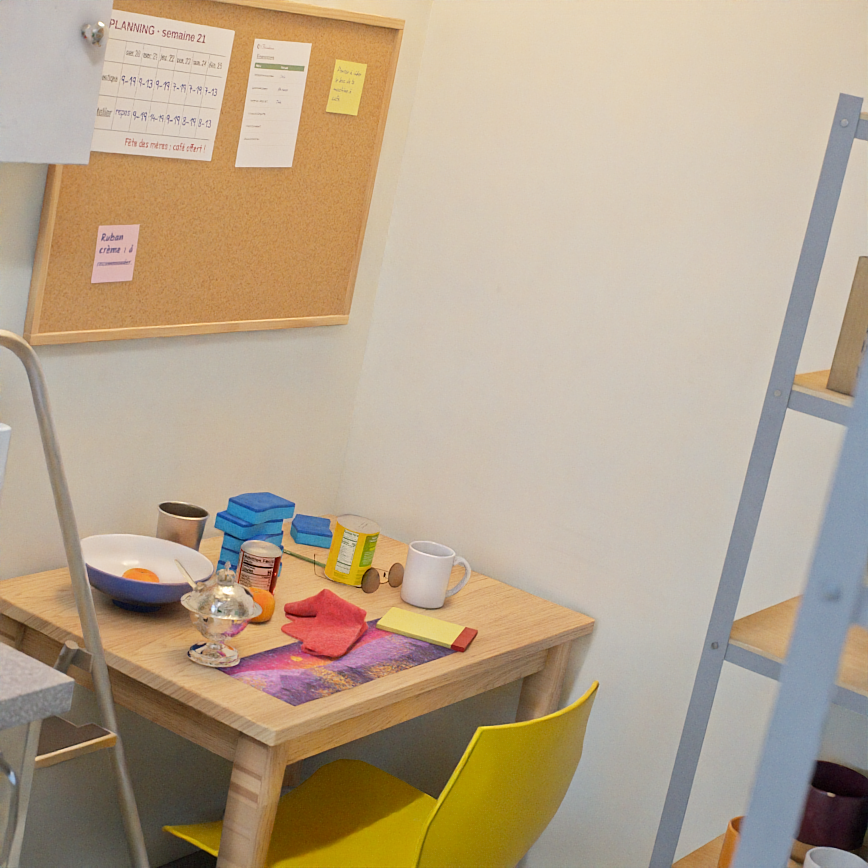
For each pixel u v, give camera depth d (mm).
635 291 3244
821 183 2561
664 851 2792
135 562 3015
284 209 3229
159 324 3054
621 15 3212
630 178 3230
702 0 3125
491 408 3432
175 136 2949
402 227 3507
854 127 2528
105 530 3119
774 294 3100
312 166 3257
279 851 2851
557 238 3322
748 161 3105
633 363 3259
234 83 3028
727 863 2824
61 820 3252
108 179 2859
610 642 3335
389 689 2802
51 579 2976
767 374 3120
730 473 3174
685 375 3205
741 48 3094
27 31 2455
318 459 3561
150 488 3181
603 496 3316
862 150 2993
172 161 2964
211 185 3056
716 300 3160
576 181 3290
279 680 2751
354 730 2826
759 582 3162
